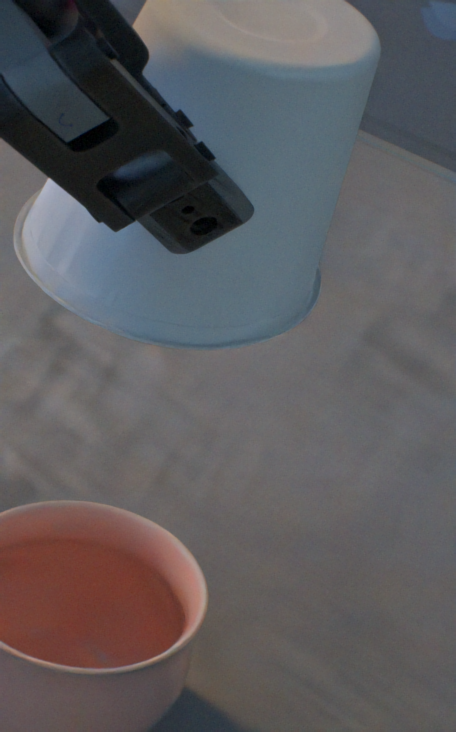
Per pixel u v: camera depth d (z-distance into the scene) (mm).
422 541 640
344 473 660
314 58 368
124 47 329
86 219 401
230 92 365
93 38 289
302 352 712
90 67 284
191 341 414
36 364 671
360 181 824
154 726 547
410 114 841
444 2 791
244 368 696
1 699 485
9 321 688
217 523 625
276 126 372
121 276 403
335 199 410
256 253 399
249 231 393
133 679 483
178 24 366
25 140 293
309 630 593
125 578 546
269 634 588
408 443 682
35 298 703
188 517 624
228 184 371
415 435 686
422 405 702
